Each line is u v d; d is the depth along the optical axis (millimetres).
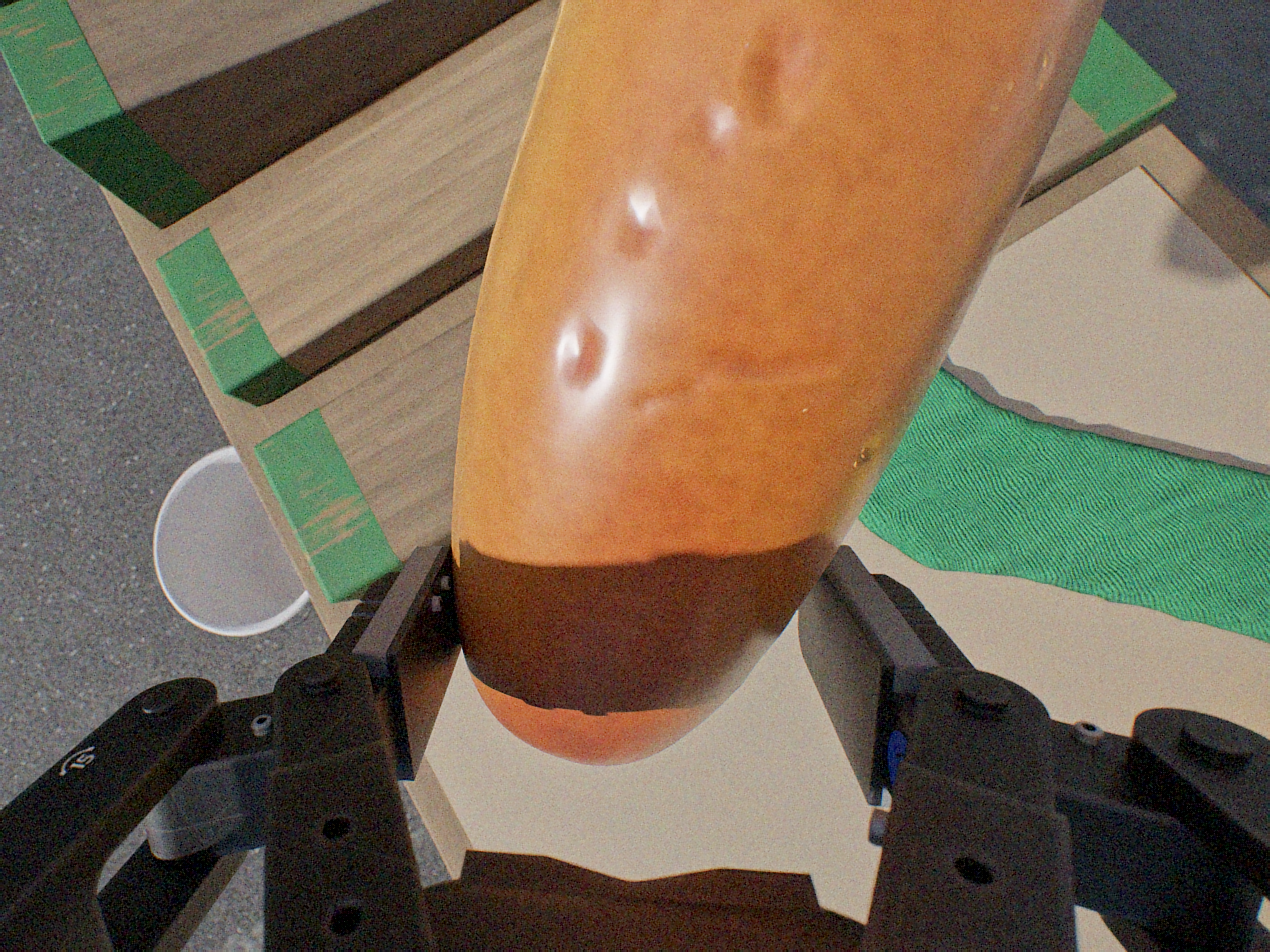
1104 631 304
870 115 64
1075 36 67
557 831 319
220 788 84
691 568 86
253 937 1141
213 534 1132
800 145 66
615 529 86
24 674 1282
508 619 104
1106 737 76
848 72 64
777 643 322
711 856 309
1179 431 315
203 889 84
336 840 58
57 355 1401
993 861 52
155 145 358
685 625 92
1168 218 334
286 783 65
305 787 65
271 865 57
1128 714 297
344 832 62
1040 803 63
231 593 1111
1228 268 326
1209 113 1183
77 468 1347
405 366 334
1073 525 307
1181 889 67
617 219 74
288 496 329
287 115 386
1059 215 341
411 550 317
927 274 71
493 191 345
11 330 1427
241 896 1156
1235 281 324
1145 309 327
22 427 1381
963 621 313
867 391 76
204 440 1322
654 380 76
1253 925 67
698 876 60
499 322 91
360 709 82
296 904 53
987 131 67
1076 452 312
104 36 344
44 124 328
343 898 53
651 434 79
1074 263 336
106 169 355
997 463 316
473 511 104
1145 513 304
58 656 1279
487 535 101
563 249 79
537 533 92
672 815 314
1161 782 67
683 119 69
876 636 90
